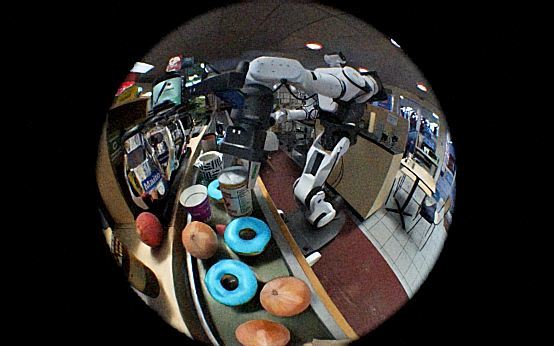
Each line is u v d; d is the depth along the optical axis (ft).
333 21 1.562
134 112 0.662
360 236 3.756
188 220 0.998
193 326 0.174
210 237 0.707
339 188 5.160
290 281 0.489
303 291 0.430
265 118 0.850
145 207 0.584
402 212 4.077
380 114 3.531
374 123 3.977
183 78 1.847
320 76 0.812
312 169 2.673
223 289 0.510
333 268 2.947
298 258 0.816
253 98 0.755
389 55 2.027
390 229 3.690
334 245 3.622
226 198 0.963
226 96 0.628
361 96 0.996
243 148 0.862
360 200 4.130
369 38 1.651
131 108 0.546
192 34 1.851
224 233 0.914
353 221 4.365
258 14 1.695
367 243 3.451
